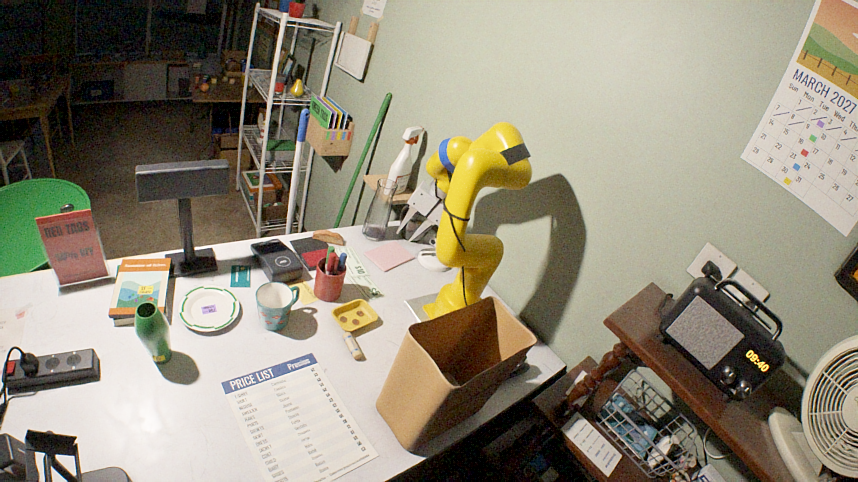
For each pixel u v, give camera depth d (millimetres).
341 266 883
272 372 693
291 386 683
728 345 453
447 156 873
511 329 680
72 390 464
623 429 694
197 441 516
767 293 547
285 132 2524
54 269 580
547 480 824
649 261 767
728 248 617
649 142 726
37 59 1868
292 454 567
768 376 404
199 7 3428
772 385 541
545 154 954
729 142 585
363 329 876
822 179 441
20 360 395
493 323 717
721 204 619
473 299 893
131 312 626
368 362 800
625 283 822
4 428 329
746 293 450
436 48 1216
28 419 372
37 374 420
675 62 638
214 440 531
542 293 1026
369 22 1527
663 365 504
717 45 556
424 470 1080
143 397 531
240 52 3264
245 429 572
